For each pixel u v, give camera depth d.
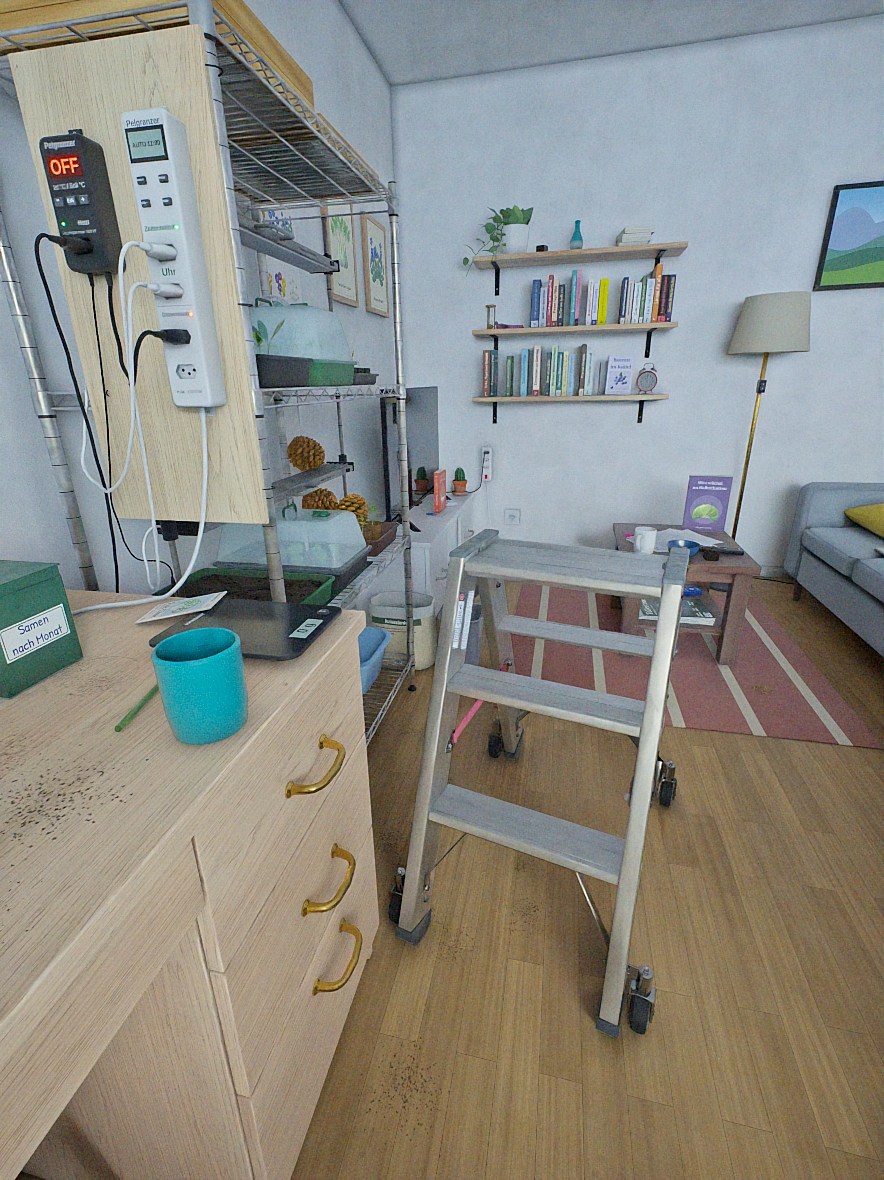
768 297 2.475
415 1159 0.828
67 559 1.107
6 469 0.977
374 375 1.562
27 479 1.016
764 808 1.475
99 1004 0.398
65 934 0.364
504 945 1.131
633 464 3.114
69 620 0.707
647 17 2.278
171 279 0.797
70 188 0.790
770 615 2.639
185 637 0.576
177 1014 0.594
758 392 2.683
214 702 0.533
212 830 0.518
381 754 1.712
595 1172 0.812
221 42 0.772
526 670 2.180
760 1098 0.891
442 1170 0.816
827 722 1.825
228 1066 0.612
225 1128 0.655
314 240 2.057
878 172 2.476
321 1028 0.821
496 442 3.237
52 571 0.677
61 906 0.384
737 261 2.692
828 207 2.552
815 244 2.607
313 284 2.069
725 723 1.827
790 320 2.460
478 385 3.149
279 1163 0.710
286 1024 0.702
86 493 1.141
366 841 0.975
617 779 1.588
